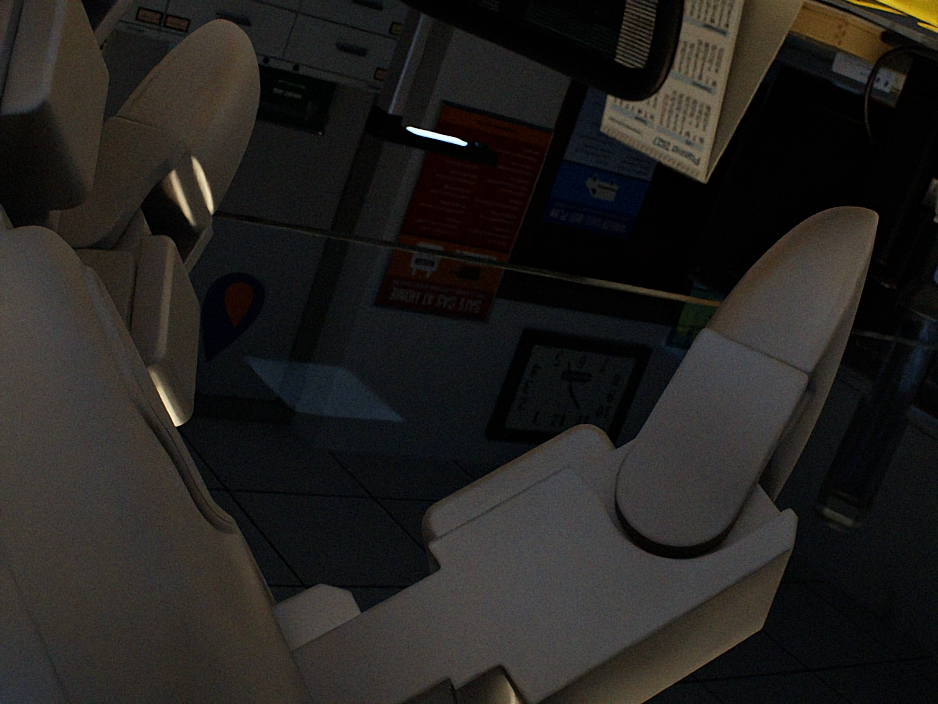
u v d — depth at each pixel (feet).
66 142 0.525
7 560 0.399
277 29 13.887
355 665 0.467
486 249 17.293
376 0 14.338
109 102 14.676
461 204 16.801
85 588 0.399
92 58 0.562
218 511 0.486
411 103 16.282
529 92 16.676
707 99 4.840
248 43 0.788
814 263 0.545
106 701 0.392
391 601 0.478
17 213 0.553
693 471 0.495
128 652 0.396
